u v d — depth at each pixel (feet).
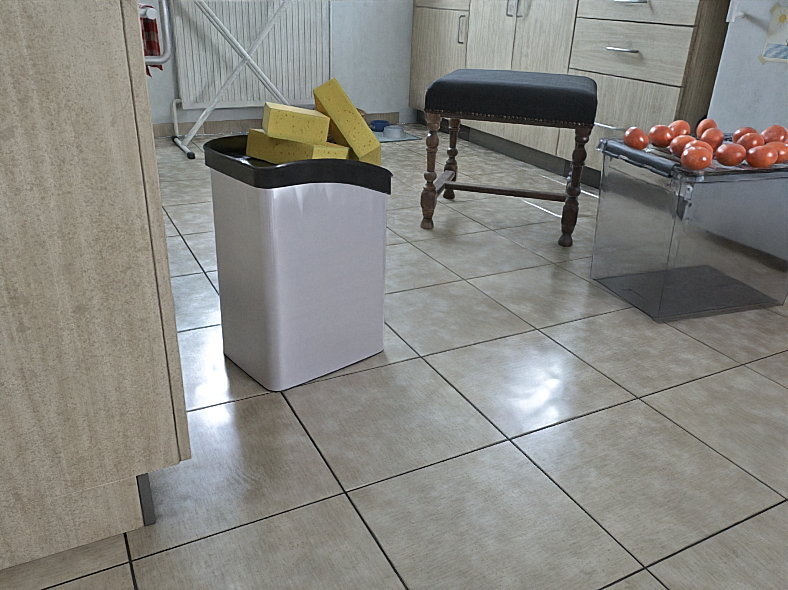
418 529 3.330
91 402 2.871
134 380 2.924
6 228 2.444
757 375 4.852
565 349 5.093
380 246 4.552
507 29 10.232
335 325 4.508
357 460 3.797
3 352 2.615
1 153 2.341
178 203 8.037
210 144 4.266
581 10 8.818
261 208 3.871
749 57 6.633
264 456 3.797
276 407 4.241
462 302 5.792
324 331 4.459
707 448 4.031
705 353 5.125
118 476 3.079
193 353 4.814
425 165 10.291
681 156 5.085
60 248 2.560
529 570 3.121
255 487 3.560
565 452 3.941
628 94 8.357
